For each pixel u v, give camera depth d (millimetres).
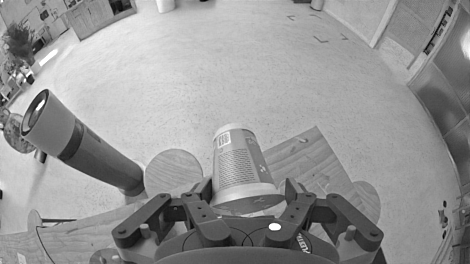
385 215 971
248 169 150
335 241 78
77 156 581
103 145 775
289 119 1459
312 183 458
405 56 2279
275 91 1616
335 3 2437
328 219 96
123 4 2838
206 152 1320
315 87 1651
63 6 2791
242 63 1820
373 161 1230
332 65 1850
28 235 273
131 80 1750
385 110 1517
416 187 1033
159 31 2289
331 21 2556
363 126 1414
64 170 1195
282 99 1568
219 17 2429
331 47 2061
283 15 2511
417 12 1128
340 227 77
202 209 88
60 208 995
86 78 1858
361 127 1409
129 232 65
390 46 2377
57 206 998
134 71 1827
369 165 1215
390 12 1488
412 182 1069
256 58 1866
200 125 1439
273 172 479
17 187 970
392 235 861
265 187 141
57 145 463
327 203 98
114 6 2687
